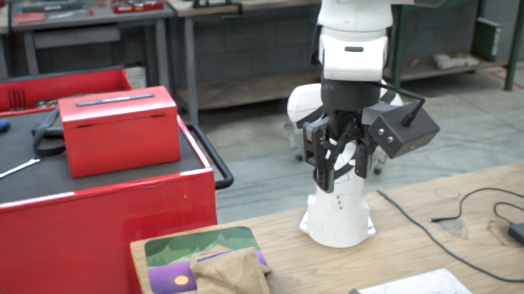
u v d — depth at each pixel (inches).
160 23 142.68
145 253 56.42
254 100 162.11
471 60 185.34
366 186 137.16
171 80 173.18
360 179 55.35
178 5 145.77
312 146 29.40
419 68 183.79
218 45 173.68
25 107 91.52
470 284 52.18
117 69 96.04
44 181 59.24
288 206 129.75
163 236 58.97
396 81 173.41
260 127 166.52
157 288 51.92
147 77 170.32
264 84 172.30
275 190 135.85
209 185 60.89
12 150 65.40
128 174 60.39
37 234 56.63
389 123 26.75
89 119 57.60
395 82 173.43
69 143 57.89
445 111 175.66
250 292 49.82
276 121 170.10
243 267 50.09
